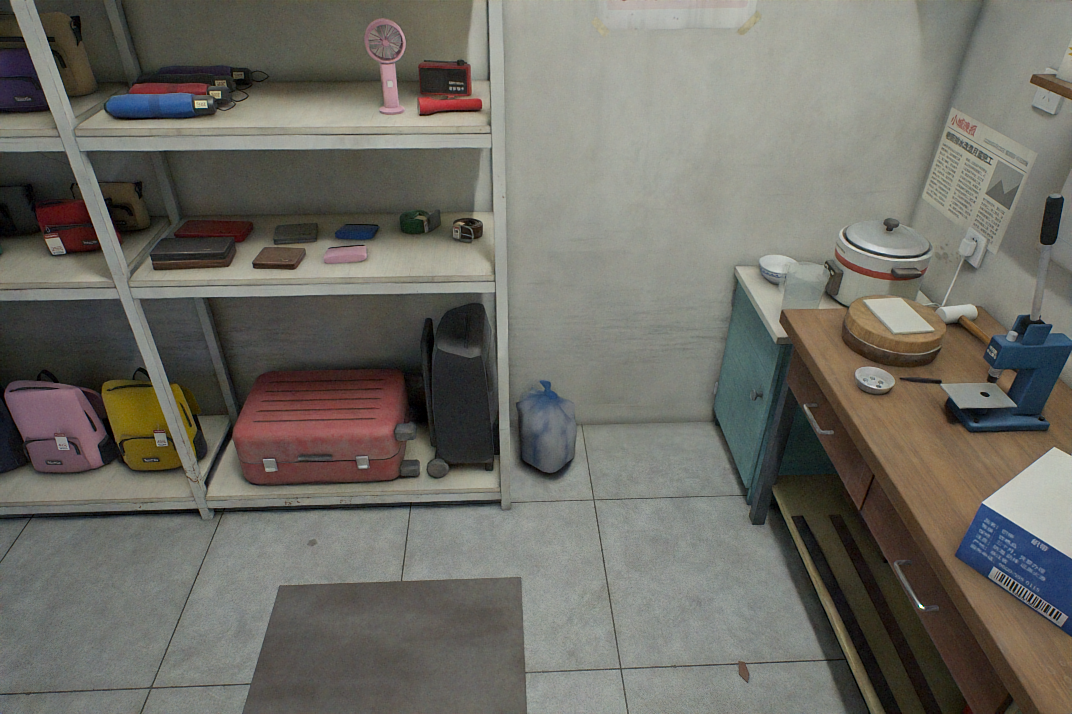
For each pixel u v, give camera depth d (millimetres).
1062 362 1432
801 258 2317
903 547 1362
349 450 2182
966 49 1968
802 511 2090
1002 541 1145
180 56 1882
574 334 2442
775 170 2142
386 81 1646
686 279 2340
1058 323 1664
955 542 1252
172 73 1820
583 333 2441
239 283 1811
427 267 1863
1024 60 1753
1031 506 1147
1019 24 1767
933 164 2125
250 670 1860
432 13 1852
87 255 1904
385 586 2072
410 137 1620
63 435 2206
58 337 2349
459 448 2225
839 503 2117
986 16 1885
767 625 1981
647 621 1988
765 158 2119
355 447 2176
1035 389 1469
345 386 2324
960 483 1371
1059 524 1116
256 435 2144
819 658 1900
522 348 2464
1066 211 1612
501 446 2163
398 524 2270
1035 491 1174
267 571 2117
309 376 2375
